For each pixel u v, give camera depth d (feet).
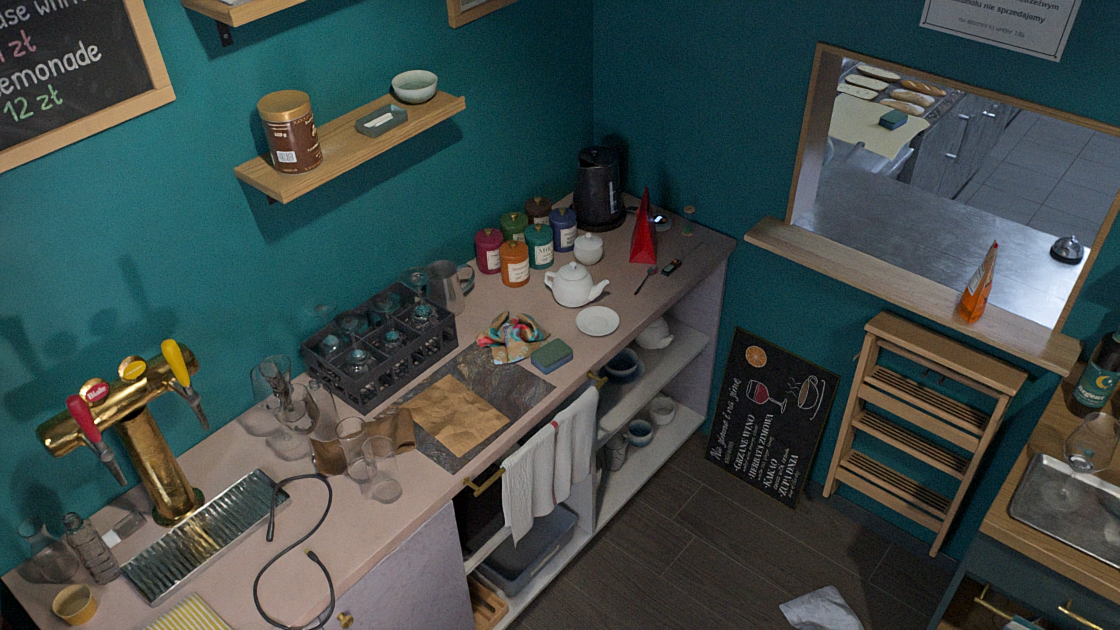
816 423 8.872
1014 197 14.153
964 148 11.379
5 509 5.512
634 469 9.541
